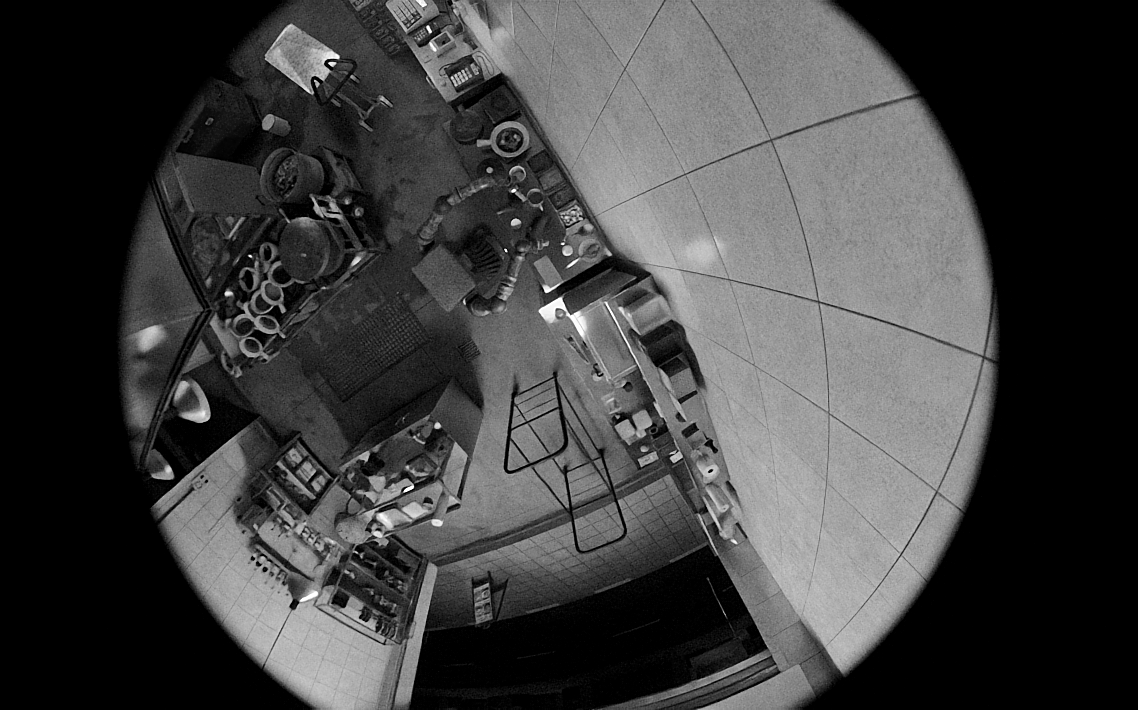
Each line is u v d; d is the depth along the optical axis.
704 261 0.800
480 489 3.476
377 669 2.136
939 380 0.223
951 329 0.189
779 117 0.297
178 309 0.526
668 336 1.346
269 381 2.783
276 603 1.760
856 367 0.397
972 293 0.148
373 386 2.918
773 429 0.867
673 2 0.285
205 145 1.349
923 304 0.222
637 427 2.305
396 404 3.007
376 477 2.307
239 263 1.685
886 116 0.158
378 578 3.044
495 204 1.683
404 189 2.334
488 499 3.543
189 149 1.216
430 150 2.244
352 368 2.828
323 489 3.092
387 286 2.604
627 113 0.667
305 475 2.862
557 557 4.089
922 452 0.274
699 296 0.968
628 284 1.455
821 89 0.210
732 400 1.150
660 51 0.401
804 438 0.680
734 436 1.346
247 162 1.955
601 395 2.179
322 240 1.647
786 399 0.706
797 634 1.220
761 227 0.489
